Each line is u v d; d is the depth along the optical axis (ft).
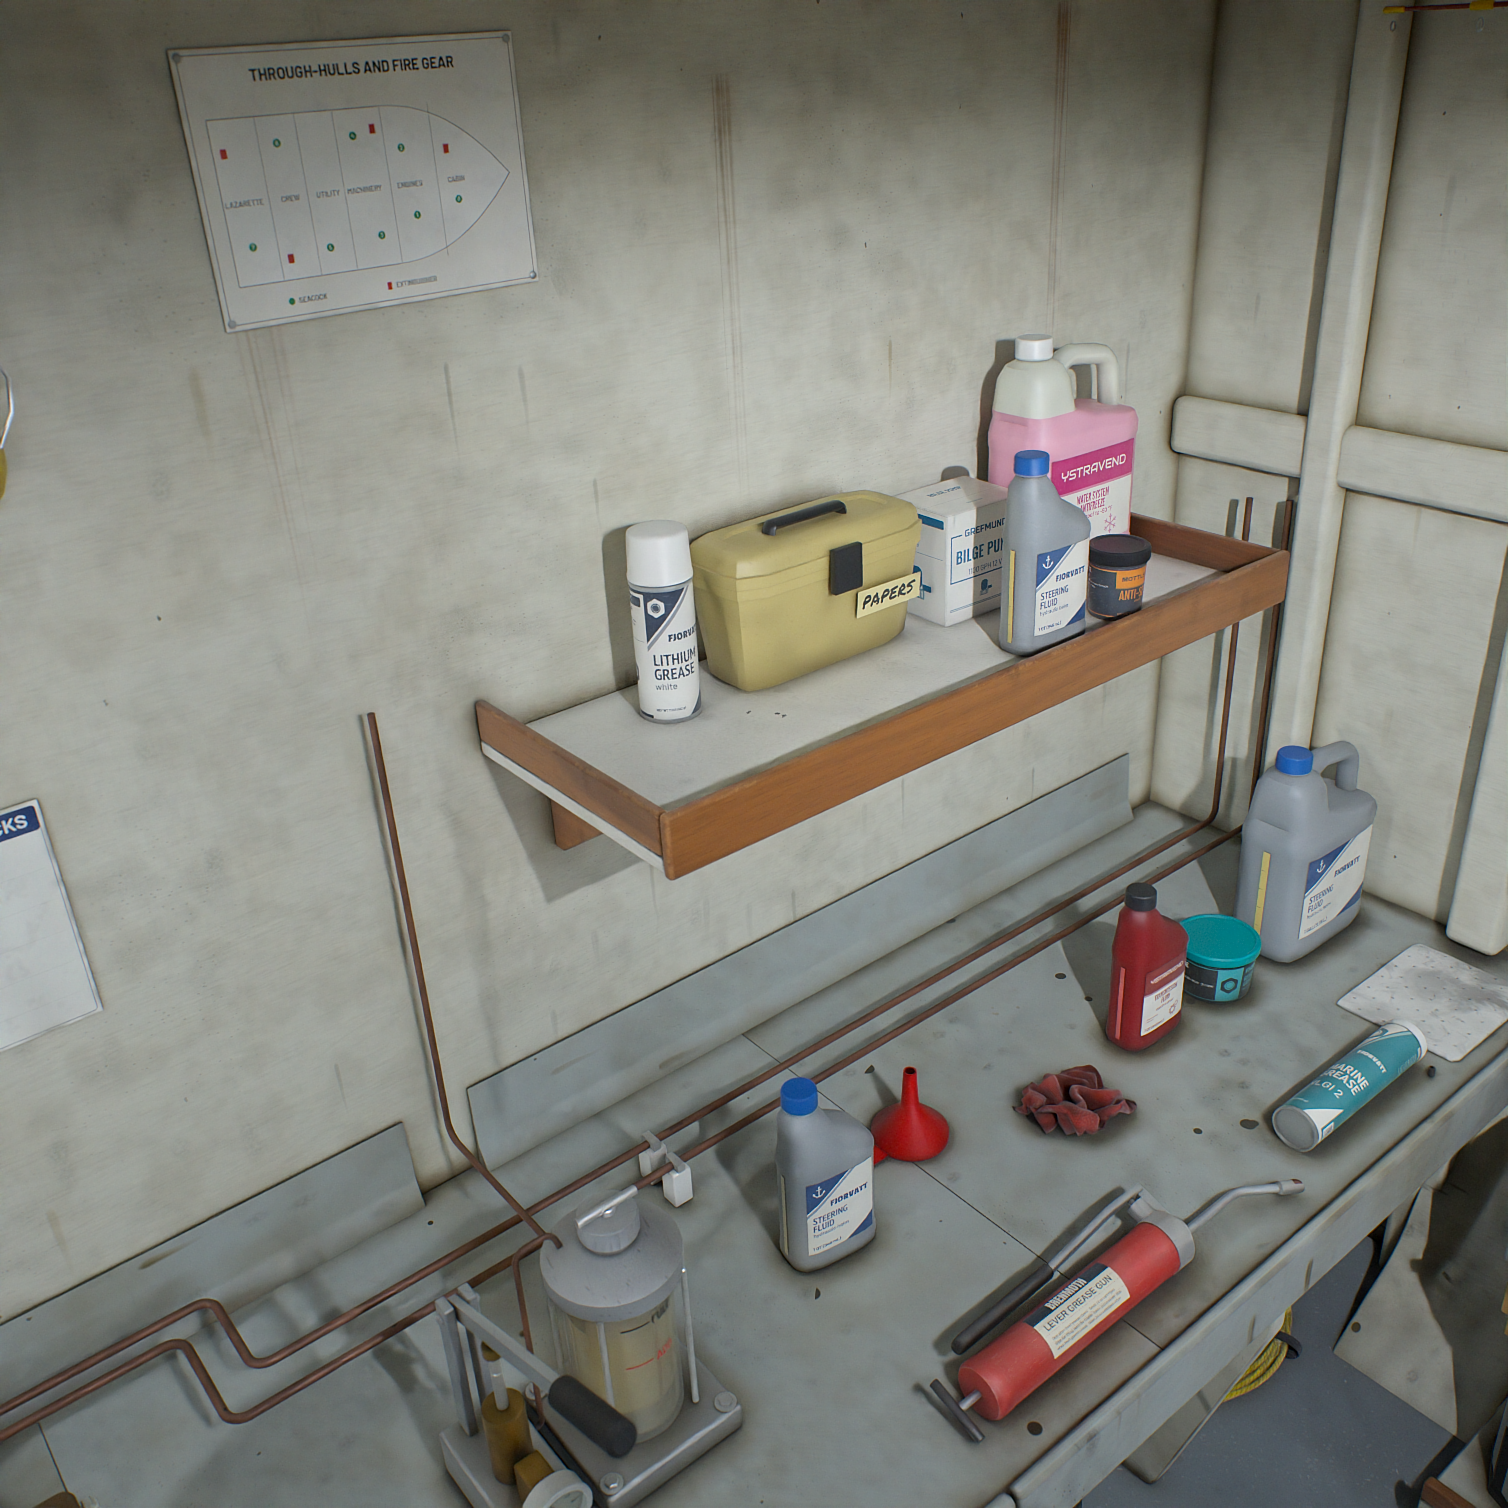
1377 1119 5.397
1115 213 5.961
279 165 3.811
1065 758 7.022
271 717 4.318
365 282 4.060
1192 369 6.596
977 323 5.661
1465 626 5.967
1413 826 6.457
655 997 5.735
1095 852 7.189
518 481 4.589
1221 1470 6.289
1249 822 6.162
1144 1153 5.301
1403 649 6.219
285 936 4.594
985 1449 4.248
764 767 4.527
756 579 4.783
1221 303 6.372
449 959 5.039
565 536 4.769
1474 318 5.542
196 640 4.096
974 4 5.128
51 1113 4.287
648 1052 5.796
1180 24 5.836
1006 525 5.030
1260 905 6.238
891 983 6.308
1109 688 7.064
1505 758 5.825
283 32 3.717
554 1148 5.487
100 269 3.628
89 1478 4.317
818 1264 4.862
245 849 4.406
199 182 3.701
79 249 3.583
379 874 4.741
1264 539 6.585
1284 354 6.213
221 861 4.368
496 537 4.605
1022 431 5.543
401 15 3.890
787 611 4.926
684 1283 4.100
